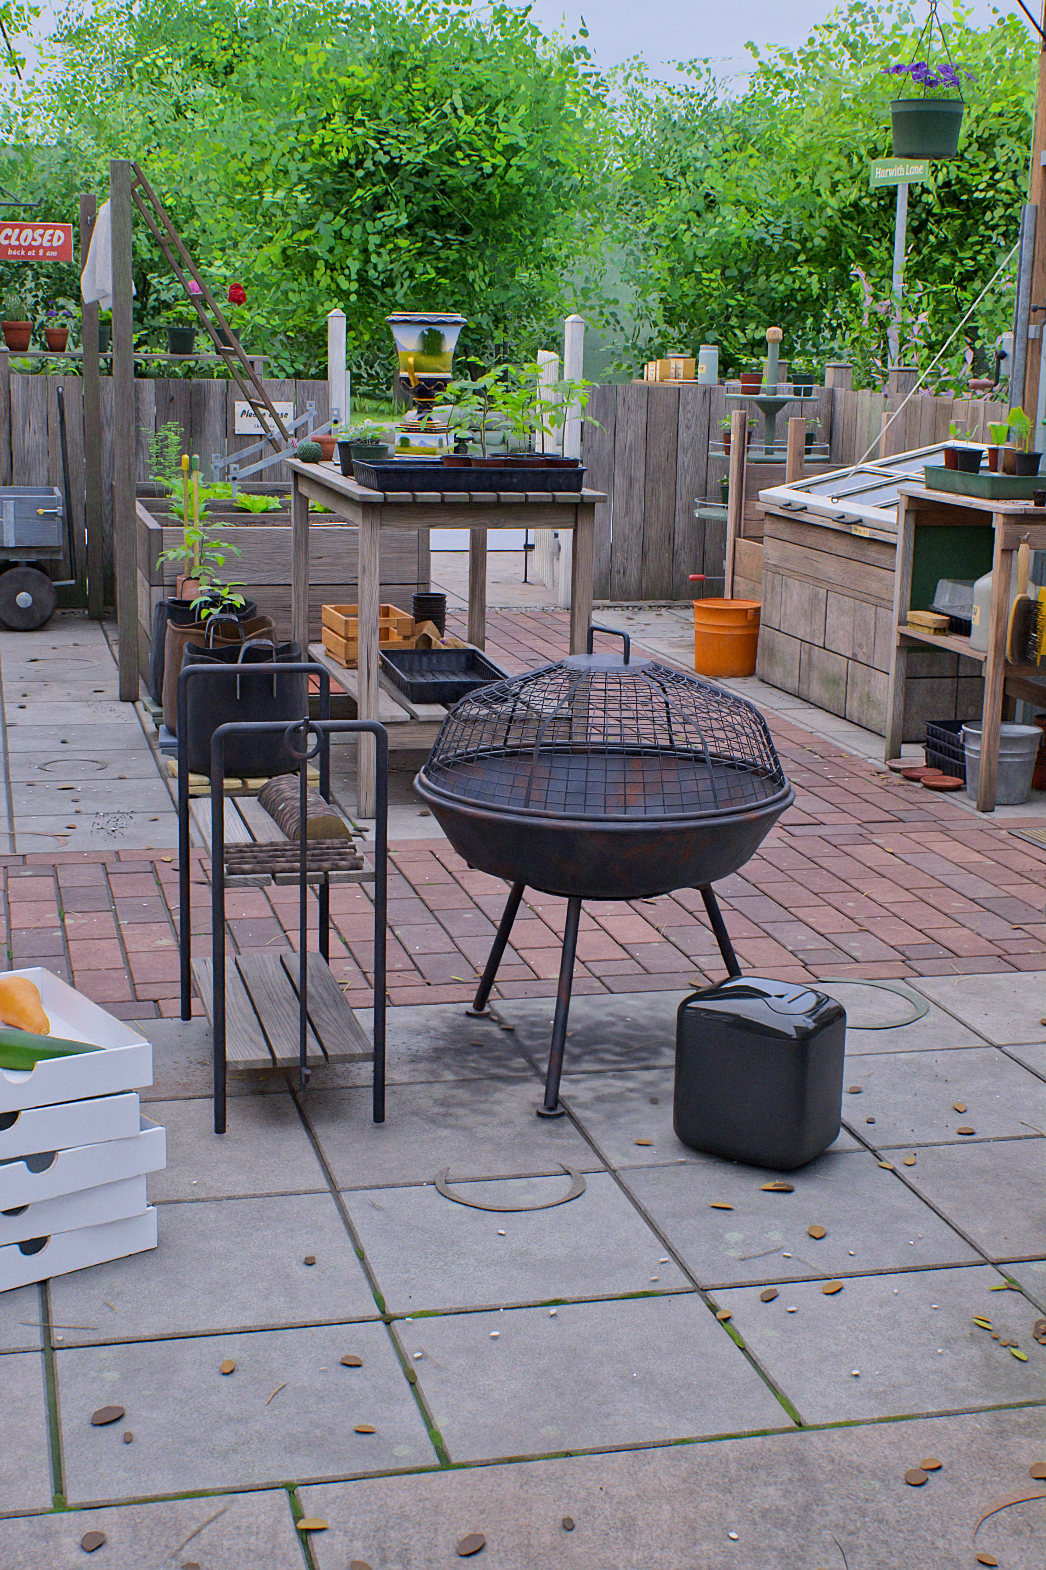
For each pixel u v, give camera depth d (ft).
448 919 14.475
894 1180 10.171
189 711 17.166
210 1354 8.307
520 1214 9.692
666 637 28.056
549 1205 9.773
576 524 17.277
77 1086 8.834
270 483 28.681
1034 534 17.642
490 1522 7.179
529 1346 8.438
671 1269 9.155
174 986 12.875
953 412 27.076
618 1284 8.997
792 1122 10.073
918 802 18.450
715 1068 10.216
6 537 26.763
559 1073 10.919
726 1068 10.180
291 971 11.886
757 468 26.955
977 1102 11.229
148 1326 8.517
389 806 17.828
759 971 13.444
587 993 12.930
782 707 22.955
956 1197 9.983
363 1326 8.569
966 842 17.021
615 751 12.443
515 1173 10.153
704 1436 7.778
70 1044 9.098
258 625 19.226
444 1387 8.093
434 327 18.877
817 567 22.873
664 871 10.771
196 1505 7.243
